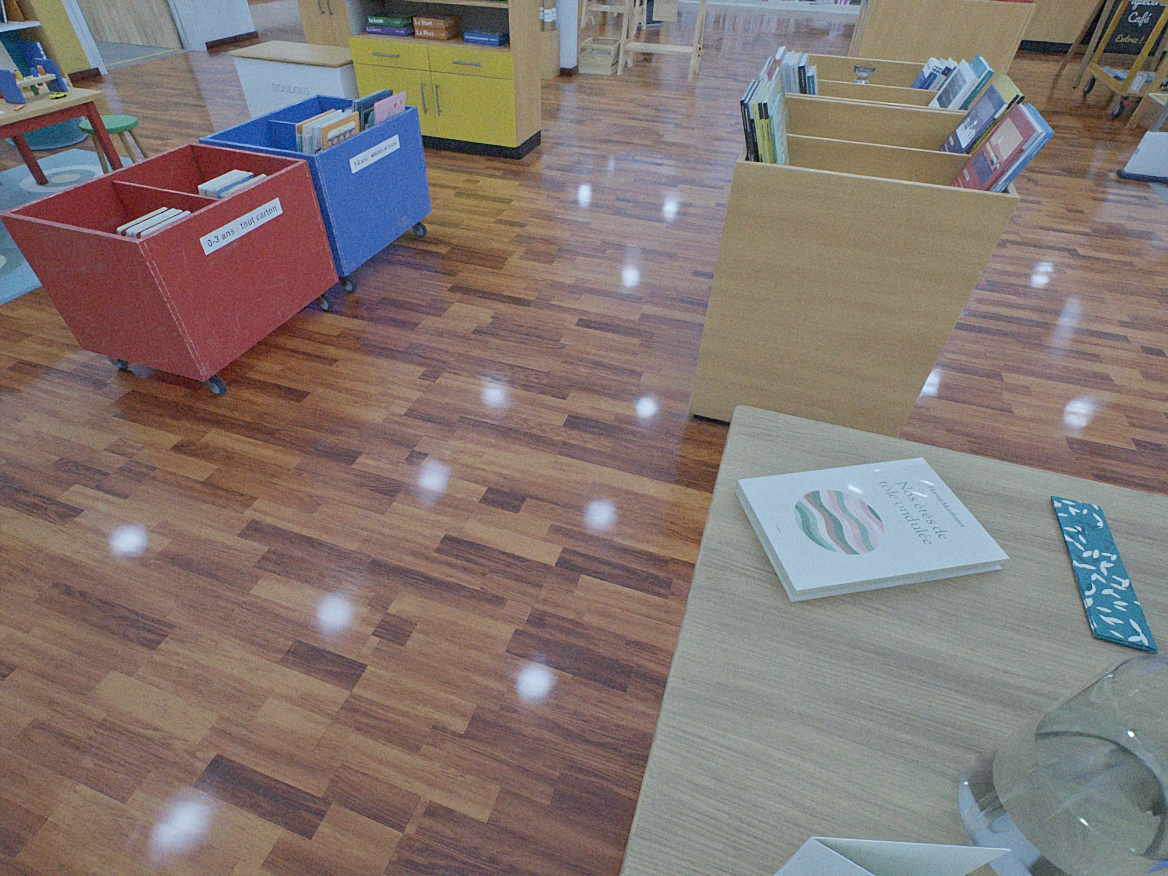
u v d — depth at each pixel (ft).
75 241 5.486
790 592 2.007
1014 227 10.387
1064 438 6.367
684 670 1.810
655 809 1.536
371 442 6.120
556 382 6.916
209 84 16.384
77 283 5.877
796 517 2.171
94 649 4.435
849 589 2.020
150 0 18.743
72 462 5.831
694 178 11.837
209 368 6.251
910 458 2.507
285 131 8.136
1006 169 4.300
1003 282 8.906
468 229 9.904
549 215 10.384
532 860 3.528
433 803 3.737
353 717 4.111
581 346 7.464
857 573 1.997
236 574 4.934
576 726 4.095
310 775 3.840
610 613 4.736
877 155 5.319
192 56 18.841
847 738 1.673
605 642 4.554
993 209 4.342
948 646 1.884
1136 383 7.113
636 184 11.539
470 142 12.512
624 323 7.874
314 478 5.739
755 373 5.834
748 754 1.638
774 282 5.204
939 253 4.639
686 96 16.443
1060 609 1.989
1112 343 7.742
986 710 1.738
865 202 4.582
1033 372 7.239
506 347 7.416
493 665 4.403
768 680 1.792
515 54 11.120
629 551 5.180
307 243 7.146
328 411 6.463
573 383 6.908
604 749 3.989
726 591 2.016
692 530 5.363
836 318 5.228
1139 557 2.152
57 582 4.846
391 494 5.608
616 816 3.703
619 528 5.364
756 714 1.717
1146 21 17.060
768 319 5.437
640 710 4.183
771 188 4.735
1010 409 6.710
